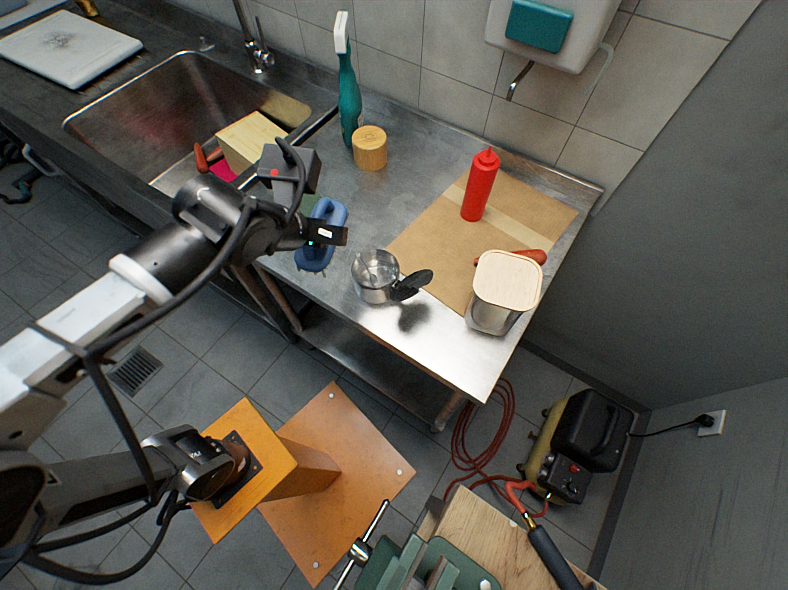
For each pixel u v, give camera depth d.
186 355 1.626
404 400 1.316
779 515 0.779
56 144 0.985
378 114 1.021
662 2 0.551
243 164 1.150
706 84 0.599
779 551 0.741
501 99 0.804
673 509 1.057
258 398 1.537
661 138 0.694
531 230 0.825
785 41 0.519
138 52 1.166
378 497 1.354
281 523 1.315
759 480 0.863
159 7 1.227
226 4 1.061
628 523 1.203
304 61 1.036
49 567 0.266
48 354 0.237
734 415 1.041
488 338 0.706
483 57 0.758
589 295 1.136
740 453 0.952
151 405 1.523
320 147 0.957
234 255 0.313
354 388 1.558
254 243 0.329
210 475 0.458
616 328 1.183
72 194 2.069
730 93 0.591
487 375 0.671
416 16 0.773
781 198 0.661
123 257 0.268
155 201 0.865
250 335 1.672
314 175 0.431
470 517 0.583
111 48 1.122
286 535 1.298
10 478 0.223
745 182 0.673
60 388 0.247
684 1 0.538
